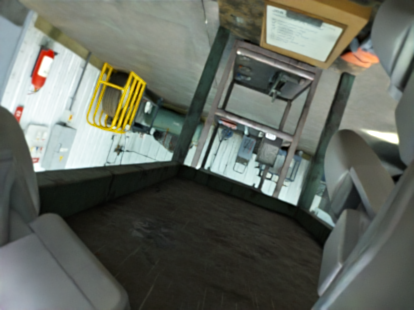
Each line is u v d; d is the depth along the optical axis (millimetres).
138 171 701
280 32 1039
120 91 5295
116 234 424
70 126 5004
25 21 3188
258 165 8198
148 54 3548
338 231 105
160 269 366
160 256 405
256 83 2413
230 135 8378
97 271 52
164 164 1038
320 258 723
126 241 413
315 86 1732
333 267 96
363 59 1063
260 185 2515
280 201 1324
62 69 4217
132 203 620
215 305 324
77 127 5250
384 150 3959
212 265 441
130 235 441
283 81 1884
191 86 4659
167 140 8653
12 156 65
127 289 292
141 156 8755
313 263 652
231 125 2164
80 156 5741
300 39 1033
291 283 477
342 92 1305
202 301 323
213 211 844
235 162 8350
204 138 1764
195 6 1836
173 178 1210
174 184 1069
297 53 1174
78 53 4420
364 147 131
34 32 3386
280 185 1744
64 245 55
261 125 1749
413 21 85
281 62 1742
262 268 504
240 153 8045
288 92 2324
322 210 4835
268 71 2002
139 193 733
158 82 5416
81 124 5355
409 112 70
